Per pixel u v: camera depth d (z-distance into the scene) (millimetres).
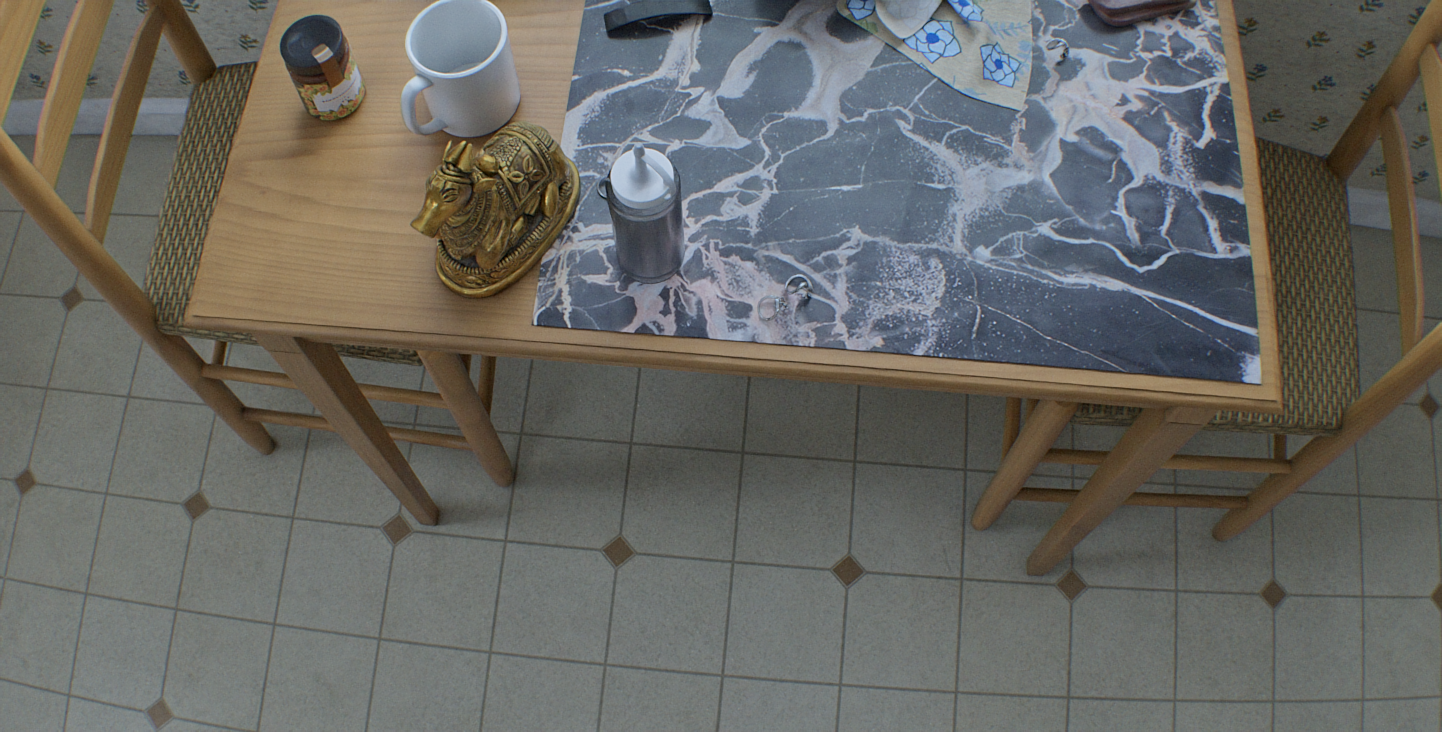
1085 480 1727
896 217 1050
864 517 1719
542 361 1819
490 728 1629
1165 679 1618
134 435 1797
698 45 1121
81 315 1875
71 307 1881
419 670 1660
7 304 1889
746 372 1116
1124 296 1018
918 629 1660
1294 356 1303
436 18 1045
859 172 1067
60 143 1145
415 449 1776
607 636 1671
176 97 1909
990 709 1616
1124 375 993
